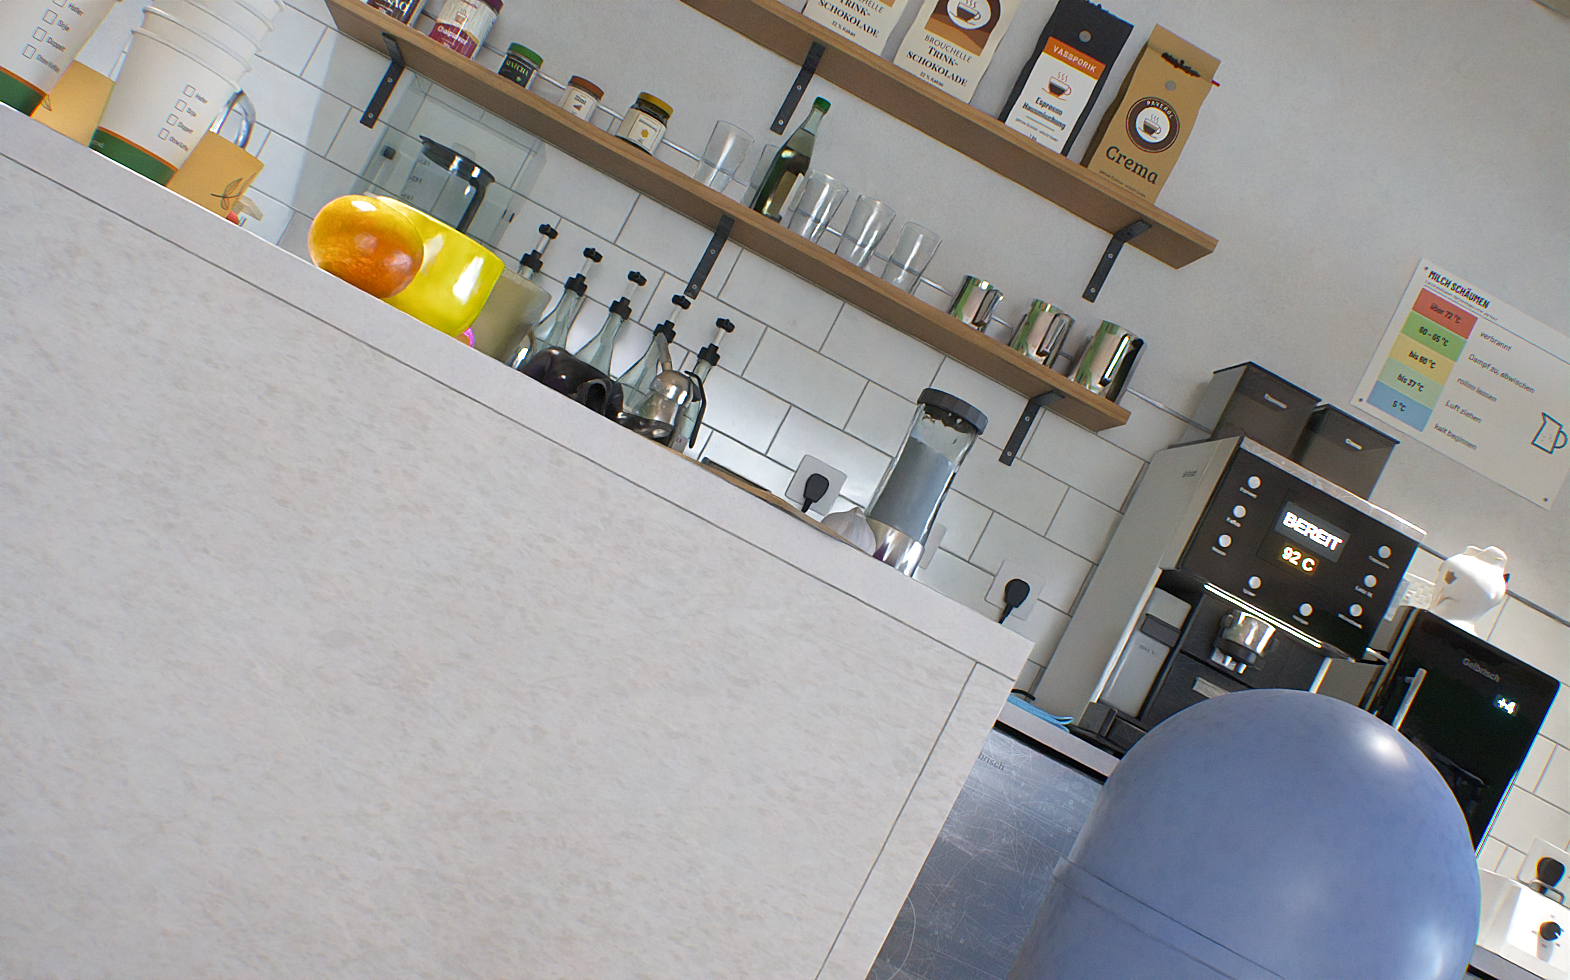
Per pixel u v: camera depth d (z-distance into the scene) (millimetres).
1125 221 3599
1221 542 3148
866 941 1393
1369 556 3175
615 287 3635
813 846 1391
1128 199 3505
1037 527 3699
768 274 3663
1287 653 3282
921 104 3531
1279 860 2213
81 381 1351
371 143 3599
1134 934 2255
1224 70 3754
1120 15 3738
